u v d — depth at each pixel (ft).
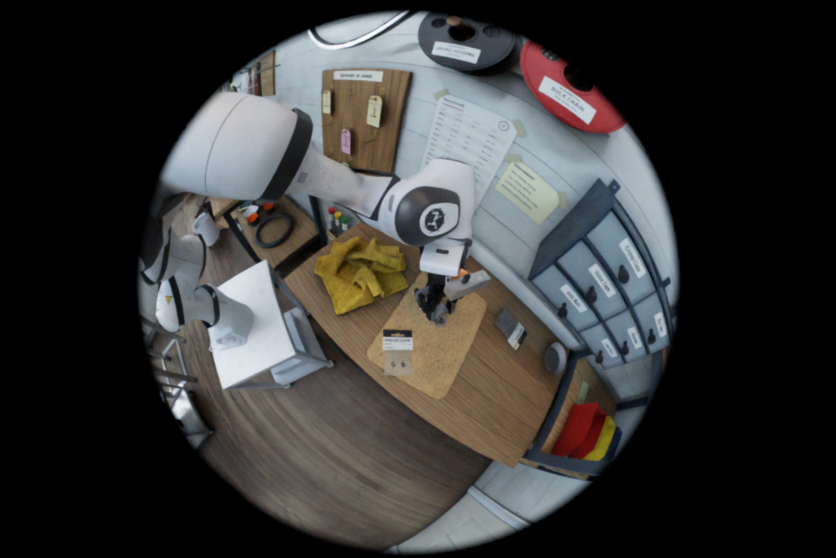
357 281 1.535
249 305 1.829
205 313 1.009
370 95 1.277
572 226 0.861
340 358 3.944
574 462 0.582
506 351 1.597
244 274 1.975
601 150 0.552
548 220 1.224
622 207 0.640
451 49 0.485
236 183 0.326
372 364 1.369
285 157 0.392
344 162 2.173
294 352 1.747
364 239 1.862
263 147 0.309
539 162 0.977
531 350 1.642
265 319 1.816
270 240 4.107
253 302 1.859
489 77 0.699
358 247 1.790
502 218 1.533
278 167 0.395
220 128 0.187
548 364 1.491
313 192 0.780
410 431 3.445
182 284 0.705
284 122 0.321
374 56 0.894
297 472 2.341
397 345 1.442
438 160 0.829
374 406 3.598
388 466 2.934
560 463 0.697
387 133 1.563
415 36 0.590
